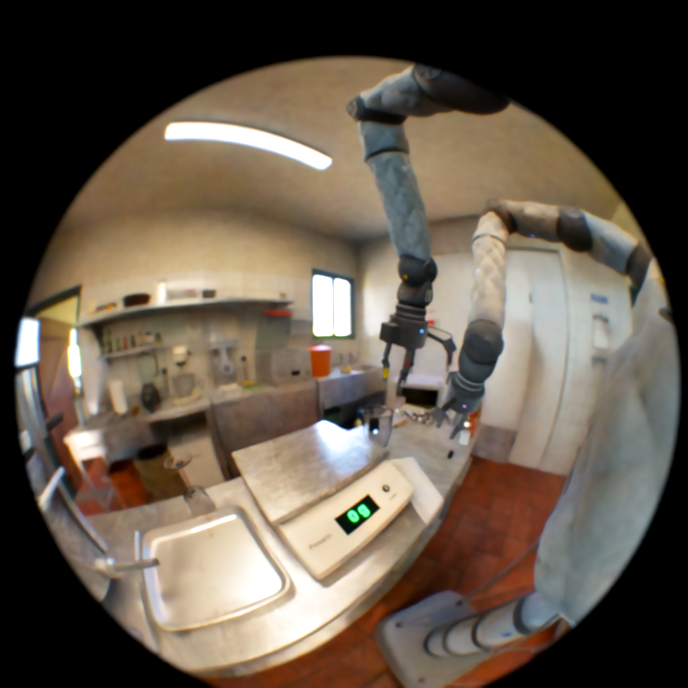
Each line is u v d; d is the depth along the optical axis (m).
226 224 1.198
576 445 0.895
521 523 0.766
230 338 1.580
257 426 1.359
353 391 2.084
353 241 2.298
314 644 0.220
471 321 0.281
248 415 1.296
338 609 0.142
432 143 0.445
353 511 0.289
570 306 0.817
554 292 0.914
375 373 2.305
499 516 0.922
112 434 0.541
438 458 0.531
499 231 0.218
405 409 0.969
